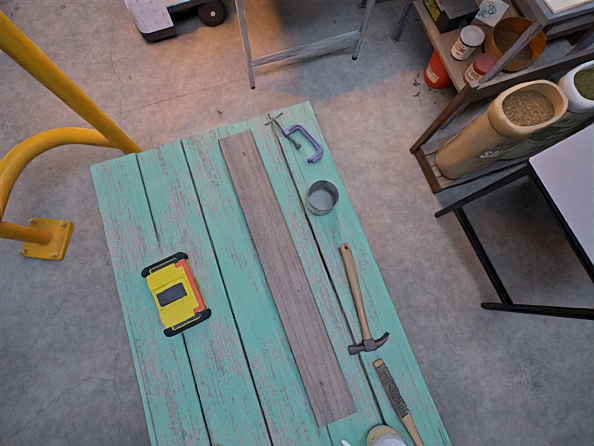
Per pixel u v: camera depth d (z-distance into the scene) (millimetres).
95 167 983
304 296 878
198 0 1818
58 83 1001
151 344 864
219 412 827
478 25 1730
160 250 928
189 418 823
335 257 929
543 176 1020
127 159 991
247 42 1570
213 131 1019
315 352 844
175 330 843
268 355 862
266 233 918
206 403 832
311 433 819
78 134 1405
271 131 1023
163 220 947
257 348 866
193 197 965
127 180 975
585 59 1389
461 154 1450
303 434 818
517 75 1305
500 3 1764
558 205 1007
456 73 1655
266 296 899
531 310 1319
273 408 831
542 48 1613
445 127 1875
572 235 1005
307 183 982
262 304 894
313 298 877
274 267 896
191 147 1005
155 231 941
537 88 1242
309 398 817
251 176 959
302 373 831
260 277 912
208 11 1920
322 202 964
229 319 883
